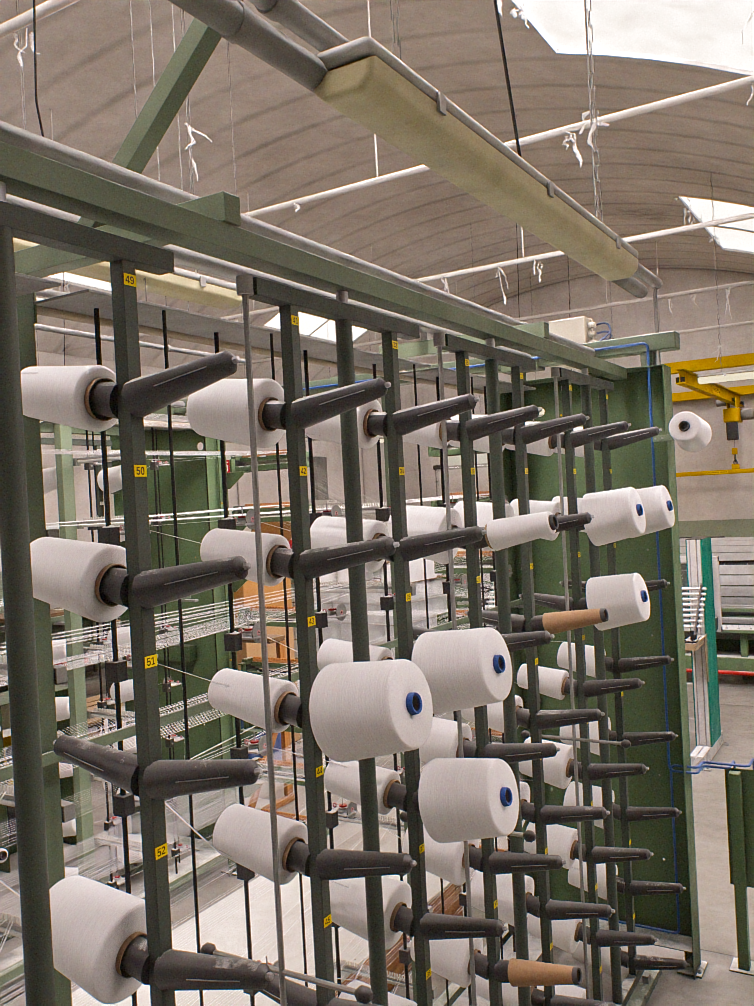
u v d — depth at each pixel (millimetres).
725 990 3262
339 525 1932
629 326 13585
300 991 1613
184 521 4739
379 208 10005
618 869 3594
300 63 1353
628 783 3562
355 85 1376
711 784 5493
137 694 1247
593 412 3586
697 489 13151
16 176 1078
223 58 6573
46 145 1263
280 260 1530
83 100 6906
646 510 3063
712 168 7893
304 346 2325
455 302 2397
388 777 1911
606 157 8313
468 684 1744
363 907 1901
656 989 3293
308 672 1576
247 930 2083
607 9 5247
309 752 1580
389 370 1881
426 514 2214
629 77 6194
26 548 1078
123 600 1247
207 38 1424
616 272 2624
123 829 1775
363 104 1422
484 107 7395
